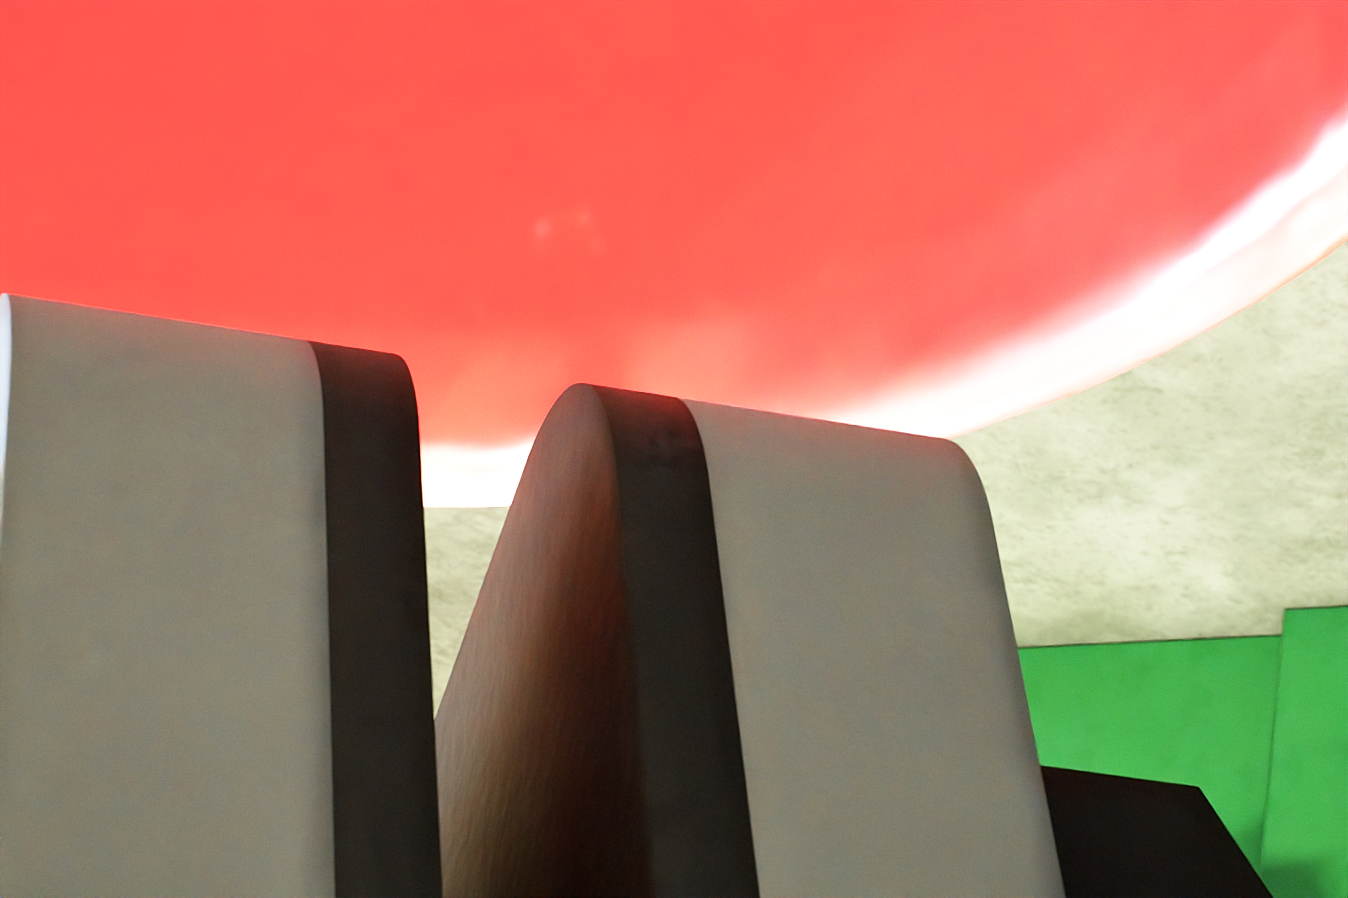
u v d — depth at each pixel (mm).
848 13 163
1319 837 2398
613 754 62
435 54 173
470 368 166
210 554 61
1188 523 2420
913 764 62
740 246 162
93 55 174
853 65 162
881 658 63
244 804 58
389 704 60
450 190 170
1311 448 2323
